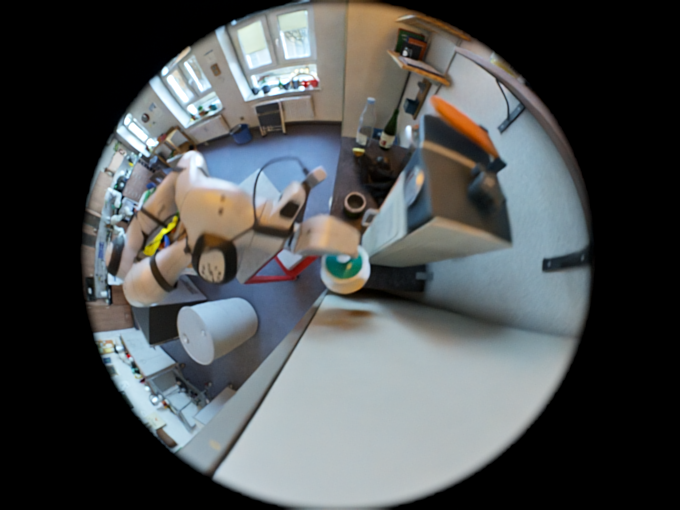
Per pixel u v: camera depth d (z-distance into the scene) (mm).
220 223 171
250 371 1336
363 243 544
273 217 202
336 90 1184
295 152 1697
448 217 128
